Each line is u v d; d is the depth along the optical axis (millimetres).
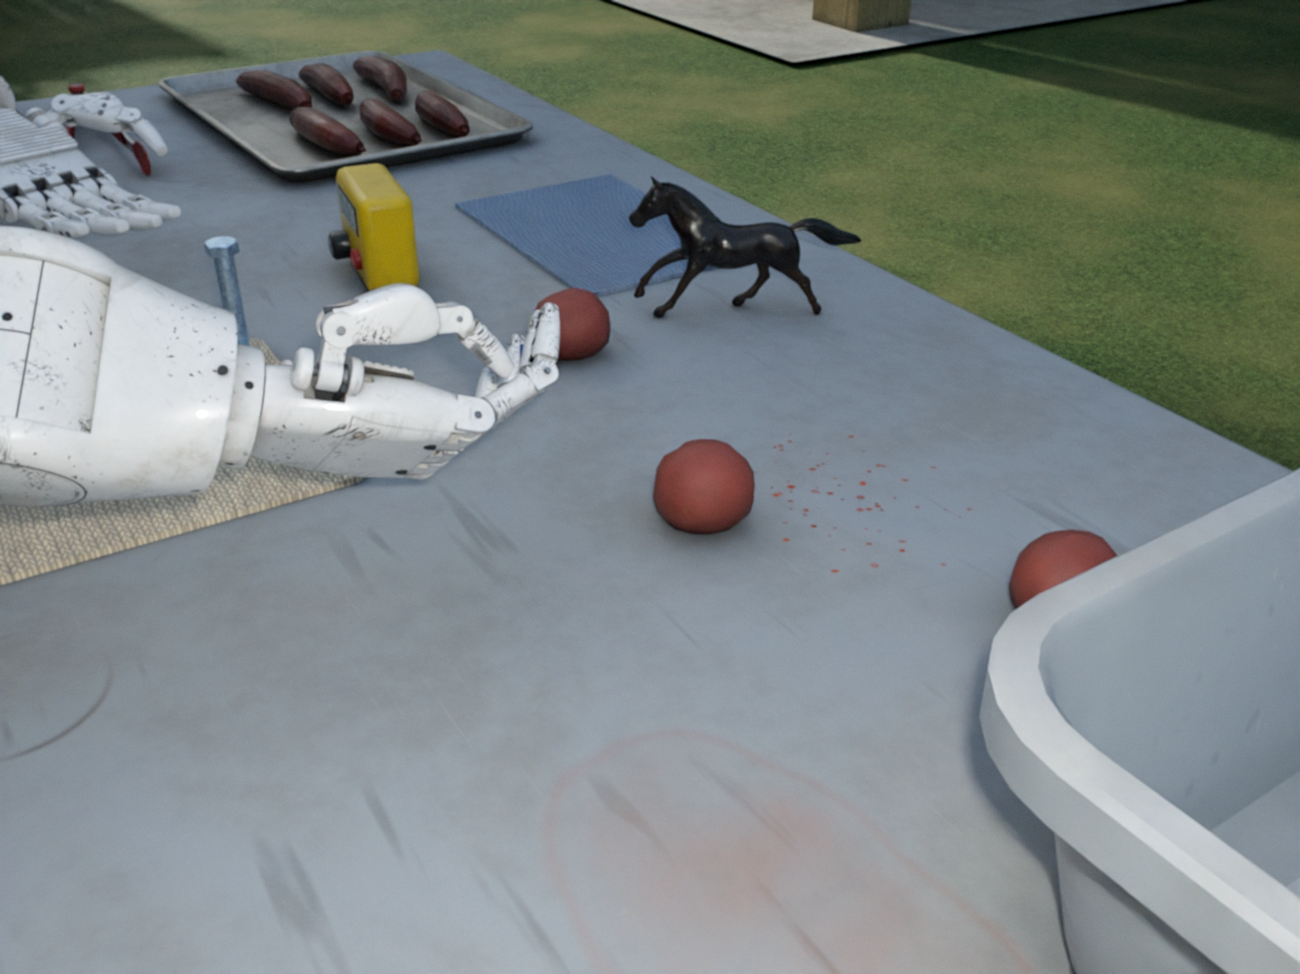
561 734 532
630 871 469
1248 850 475
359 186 910
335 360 528
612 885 464
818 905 457
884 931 447
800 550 649
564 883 464
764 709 546
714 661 573
